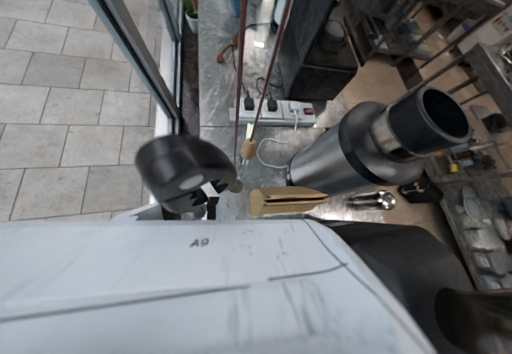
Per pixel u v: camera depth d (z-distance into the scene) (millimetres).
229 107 514
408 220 1609
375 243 207
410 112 184
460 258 1620
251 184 453
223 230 72
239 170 457
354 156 232
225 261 56
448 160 1705
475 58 1287
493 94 1213
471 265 1387
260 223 80
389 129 206
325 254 63
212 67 547
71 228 64
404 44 2330
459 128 195
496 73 1189
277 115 497
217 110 500
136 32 526
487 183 1786
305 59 422
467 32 2039
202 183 65
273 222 83
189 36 1194
